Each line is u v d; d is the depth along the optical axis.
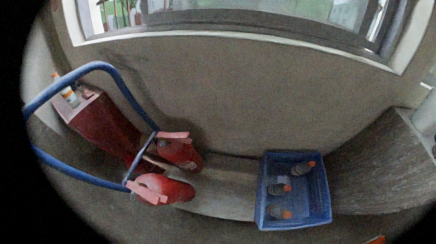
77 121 0.237
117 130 0.496
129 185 0.144
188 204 0.353
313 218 0.280
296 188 0.489
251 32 0.300
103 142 0.373
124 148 0.527
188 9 0.266
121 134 0.525
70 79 0.105
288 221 0.288
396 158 0.205
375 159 0.291
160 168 0.573
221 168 0.580
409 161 0.152
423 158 0.110
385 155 0.255
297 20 0.270
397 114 0.266
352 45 0.294
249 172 0.578
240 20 0.285
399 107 0.298
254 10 0.264
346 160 0.446
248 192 0.468
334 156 0.546
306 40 0.297
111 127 0.453
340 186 0.387
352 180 0.343
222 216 0.329
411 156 0.154
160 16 0.275
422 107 0.187
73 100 0.242
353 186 0.316
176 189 0.269
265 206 0.395
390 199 0.126
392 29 0.226
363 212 0.177
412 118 0.221
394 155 0.219
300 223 0.247
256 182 0.525
